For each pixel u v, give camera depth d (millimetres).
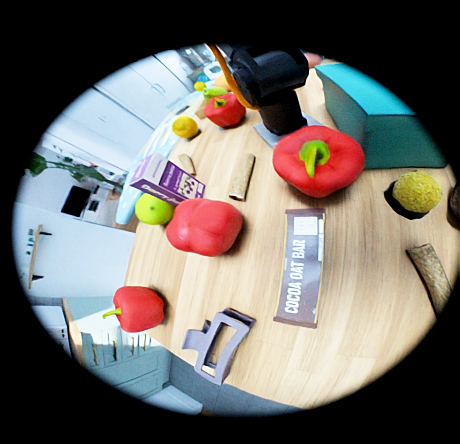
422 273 84
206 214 130
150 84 1116
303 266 129
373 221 124
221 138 280
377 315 97
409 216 105
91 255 1029
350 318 108
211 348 147
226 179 232
